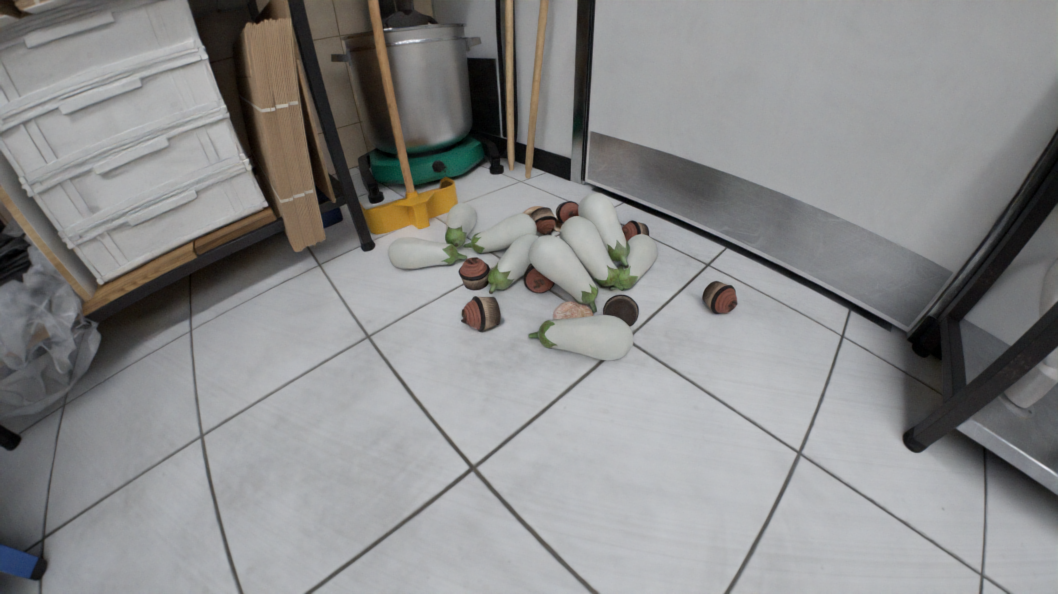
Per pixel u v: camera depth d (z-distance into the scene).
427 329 0.636
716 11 0.586
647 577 0.346
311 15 0.896
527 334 0.631
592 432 0.490
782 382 0.551
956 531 0.332
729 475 0.436
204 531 0.337
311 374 0.548
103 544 0.287
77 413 0.426
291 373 0.547
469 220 0.842
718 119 0.717
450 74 0.931
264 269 0.780
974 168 0.407
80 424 0.411
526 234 0.780
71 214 0.378
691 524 0.390
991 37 0.300
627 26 0.734
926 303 0.562
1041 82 0.277
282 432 0.463
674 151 0.840
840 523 0.371
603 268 0.661
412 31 0.787
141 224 0.484
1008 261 0.401
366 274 0.761
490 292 0.680
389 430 0.481
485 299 0.611
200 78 0.452
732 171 0.759
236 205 0.615
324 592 0.313
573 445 0.475
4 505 0.268
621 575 0.349
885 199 0.547
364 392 0.528
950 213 0.467
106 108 0.358
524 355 0.595
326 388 0.529
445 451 0.462
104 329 0.599
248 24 0.401
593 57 0.846
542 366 0.578
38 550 0.247
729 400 0.527
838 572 0.326
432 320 0.654
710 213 0.856
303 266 0.787
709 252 0.846
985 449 0.417
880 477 0.411
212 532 0.338
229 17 0.731
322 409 0.499
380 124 0.956
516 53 1.019
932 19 0.348
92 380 0.486
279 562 0.329
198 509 0.356
